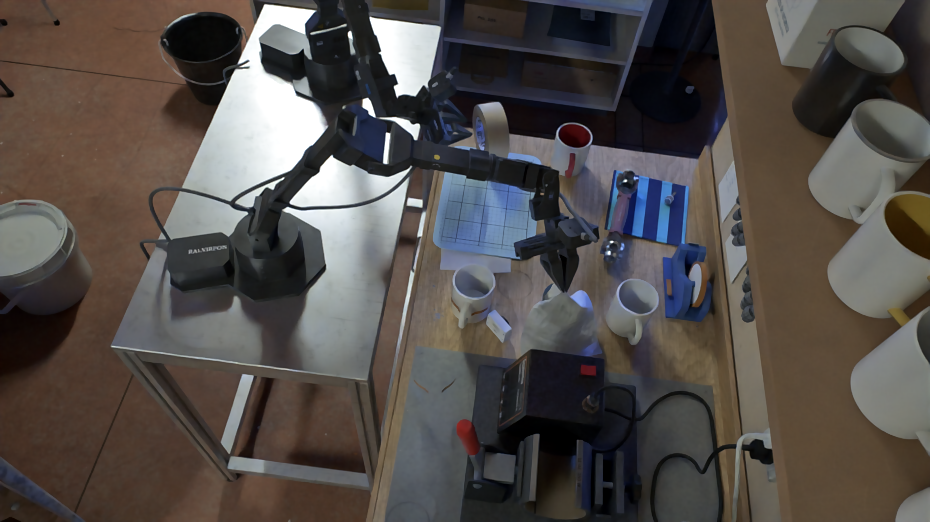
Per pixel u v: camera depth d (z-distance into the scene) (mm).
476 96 2908
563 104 2889
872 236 592
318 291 1326
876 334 629
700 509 1165
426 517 1125
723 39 857
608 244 1426
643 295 1331
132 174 2561
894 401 545
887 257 581
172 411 1506
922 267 565
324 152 1077
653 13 2920
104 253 2361
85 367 2127
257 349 1250
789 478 547
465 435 928
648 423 1245
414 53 1731
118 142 2642
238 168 1482
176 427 2044
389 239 1407
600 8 2428
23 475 1827
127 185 2530
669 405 1268
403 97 1366
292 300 1311
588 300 1294
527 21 2712
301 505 1947
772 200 712
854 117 650
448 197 1500
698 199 1555
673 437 1234
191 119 2736
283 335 1269
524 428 1152
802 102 767
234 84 1623
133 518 1894
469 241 1439
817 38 799
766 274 658
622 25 2743
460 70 2846
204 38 2769
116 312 2240
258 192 1449
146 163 2595
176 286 1299
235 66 1649
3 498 1249
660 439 1230
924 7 837
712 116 2969
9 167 2537
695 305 1329
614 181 1561
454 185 1520
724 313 1331
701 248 1400
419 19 2568
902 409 543
